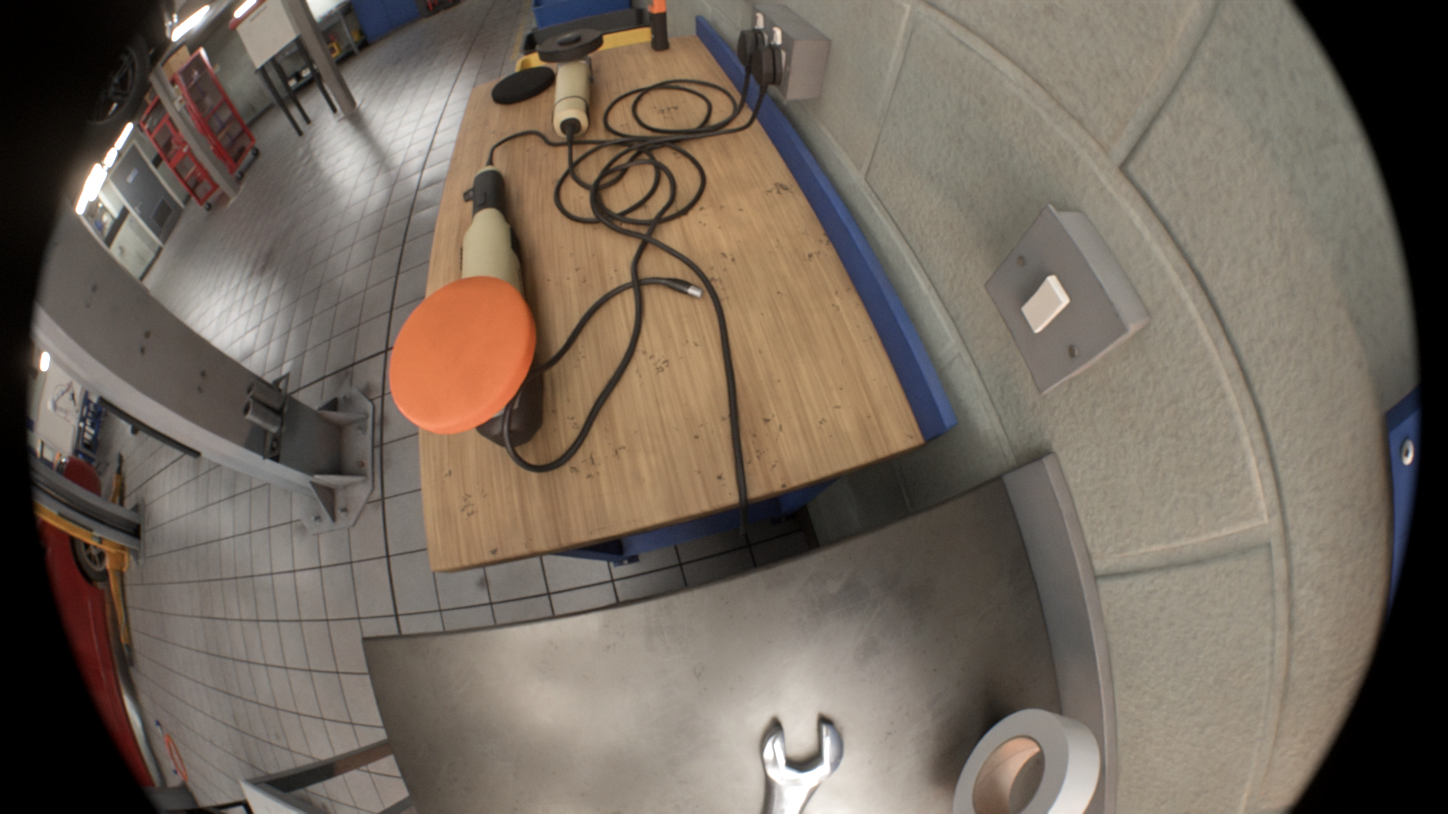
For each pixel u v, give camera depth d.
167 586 0.800
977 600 0.284
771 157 0.567
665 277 0.481
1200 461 0.139
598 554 0.809
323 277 1.522
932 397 0.382
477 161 0.576
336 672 0.911
